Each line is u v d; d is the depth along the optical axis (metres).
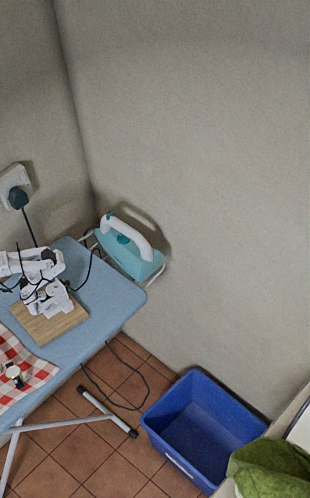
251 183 1.141
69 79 1.320
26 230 1.529
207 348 1.912
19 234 1.516
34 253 1.236
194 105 1.091
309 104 0.904
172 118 1.165
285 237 1.191
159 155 1.291
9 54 1.154
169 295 1.813
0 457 2.128
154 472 2.116
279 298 1.378
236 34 0.904
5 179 1.315
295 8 0.802
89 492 2.073
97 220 1.767
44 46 1.210
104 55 1.169
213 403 2.123
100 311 1.439
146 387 2.289
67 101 1.360
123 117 1.281
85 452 2.147
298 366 1.561
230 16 0.887
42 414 2.218
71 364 1.365
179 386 2.023
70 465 2.121
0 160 1.306
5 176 1.320
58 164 1.470
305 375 1.570
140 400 2.260
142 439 2.179
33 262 1.213
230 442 2.181
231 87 0.992
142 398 2.265
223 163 1.156
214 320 1.717
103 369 2.324
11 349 1.376
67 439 2.171
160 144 1.258
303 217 1.107
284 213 1.138
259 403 1.945
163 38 1.020
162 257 1.498
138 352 2.368
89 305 1.447
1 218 1.425
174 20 0.972
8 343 1.384
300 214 1.107
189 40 0.981
